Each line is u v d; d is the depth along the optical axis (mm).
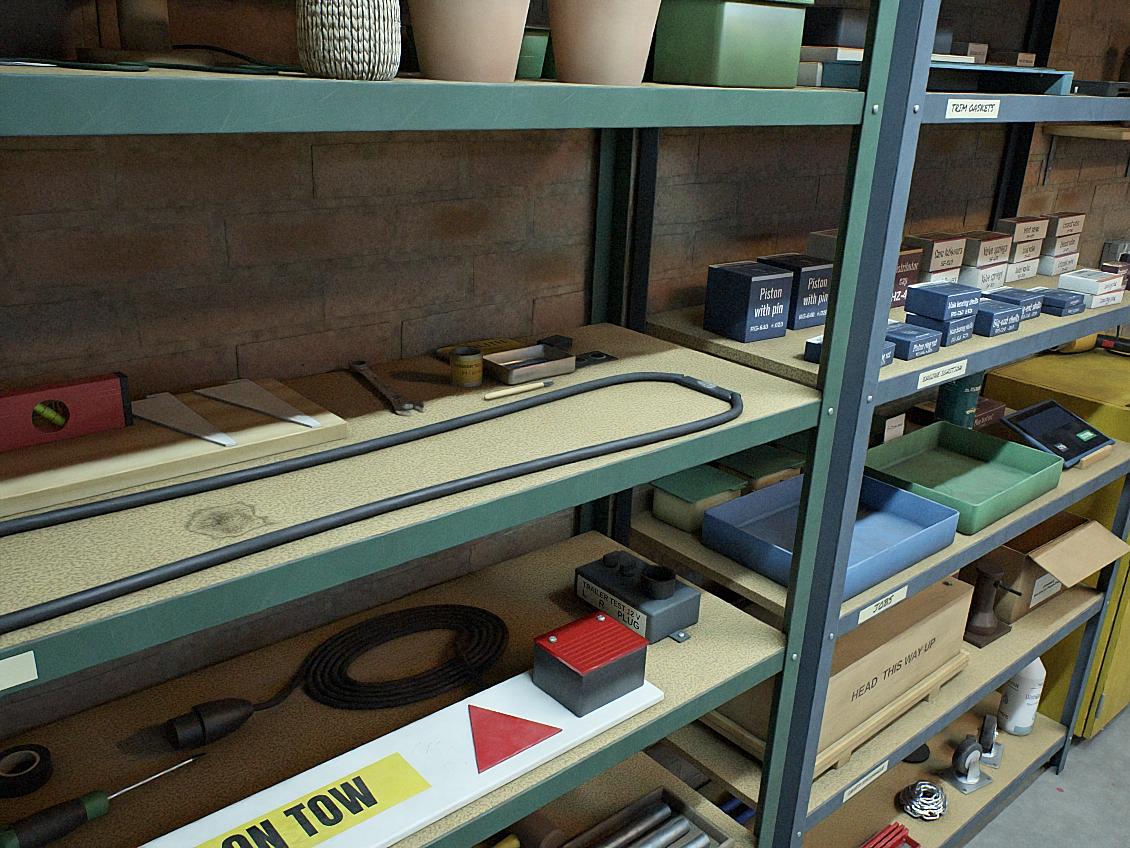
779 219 1754
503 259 1373
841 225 1171
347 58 705
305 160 1142
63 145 973
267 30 1068
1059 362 2595
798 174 1752
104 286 1038
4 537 790
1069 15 2223
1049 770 2421
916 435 1999
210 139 1064
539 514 939
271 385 1115
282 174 1128
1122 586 2328
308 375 1226
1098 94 1539
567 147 1388
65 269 1007
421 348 1326
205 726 1080
